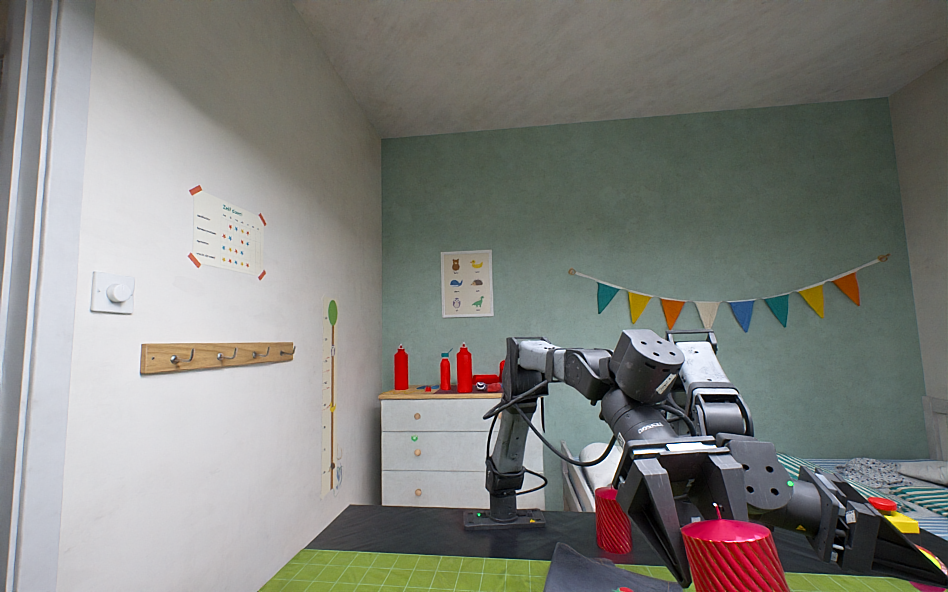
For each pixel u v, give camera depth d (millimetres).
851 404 2201
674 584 652
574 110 2381
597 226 2444
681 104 2347
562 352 593
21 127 717
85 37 784
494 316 2466
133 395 868
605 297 2378
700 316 2307
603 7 1643
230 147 1200
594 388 511
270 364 1361
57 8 745
